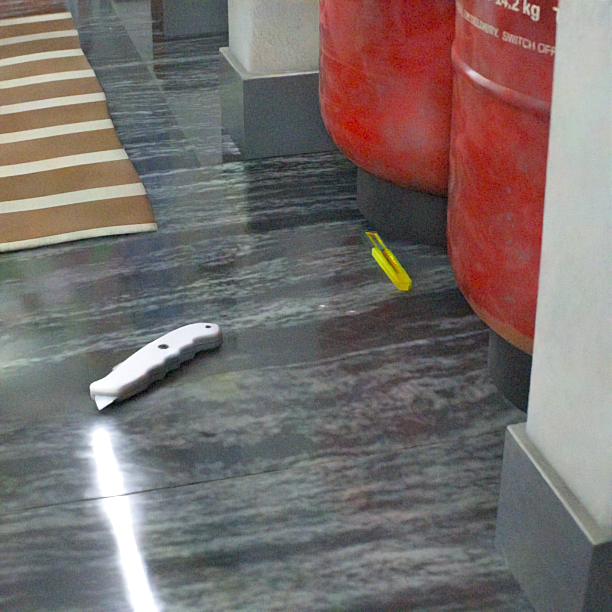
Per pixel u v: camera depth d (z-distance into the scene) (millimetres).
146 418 999
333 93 1242
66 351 1091
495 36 851
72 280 1209
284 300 1172
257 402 1020
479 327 1127
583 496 731
